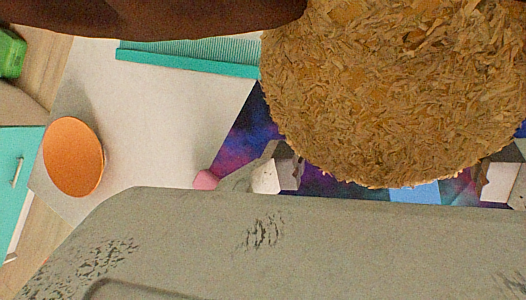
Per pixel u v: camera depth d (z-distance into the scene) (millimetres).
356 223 78
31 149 1367
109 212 104
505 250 64
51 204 378
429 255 66
